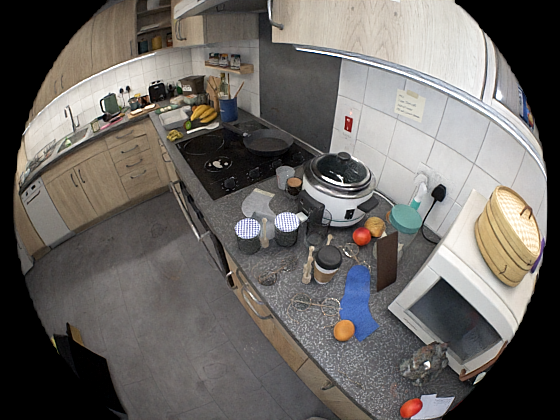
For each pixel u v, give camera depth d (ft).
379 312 1.643
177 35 3.537
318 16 1.256
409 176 2.359
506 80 0.852
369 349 1.411
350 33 1.155
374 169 2.767
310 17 1.313
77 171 4.633
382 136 2.457
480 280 0.892
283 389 3.259
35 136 3.706
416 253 2.081
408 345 1.388
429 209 2.197
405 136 2.196
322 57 2.598
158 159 6.337
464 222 1.230
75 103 4.629
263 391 3.217
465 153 1.661
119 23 3.474
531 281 0.717
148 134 5.680
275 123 4.168
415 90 1.842
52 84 2.875
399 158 2.383
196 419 2.568
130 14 3.499
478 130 1.441
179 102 5.484
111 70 4.961
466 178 1.744
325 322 1.606
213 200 2.598
